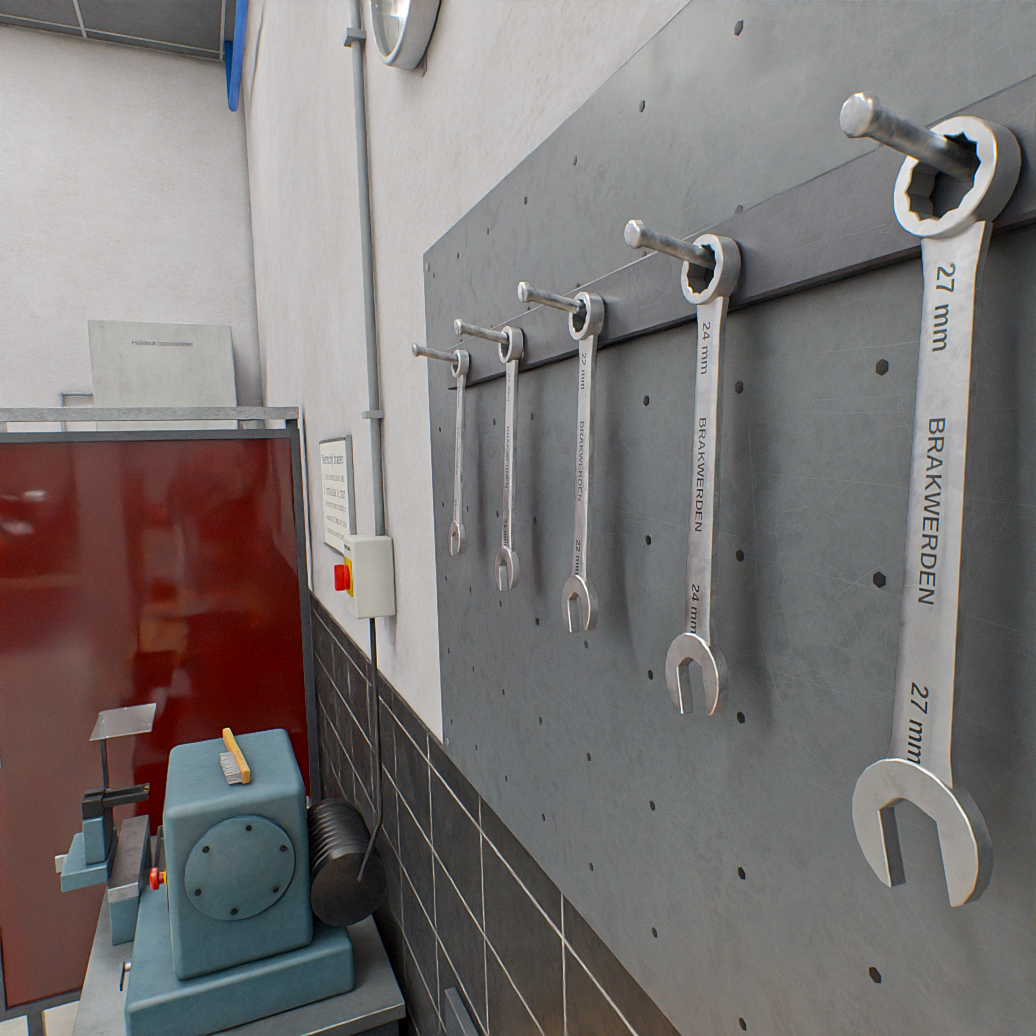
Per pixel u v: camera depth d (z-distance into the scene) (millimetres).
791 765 418
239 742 1641
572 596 585
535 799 765
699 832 504
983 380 303
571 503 648
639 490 546
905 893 353
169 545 2332
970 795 288
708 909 500
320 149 1864
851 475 367
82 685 2265
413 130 1117
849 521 370
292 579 2485
